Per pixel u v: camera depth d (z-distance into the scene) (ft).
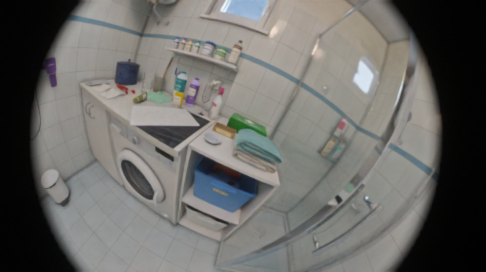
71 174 1.456
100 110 1.478
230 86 2.855
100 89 1.528
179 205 2.200
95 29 0.919
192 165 1.962
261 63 2.514
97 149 2.105
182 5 2.015
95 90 1.404
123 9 1.232
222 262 1.784
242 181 3.089
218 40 2.423
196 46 2.280
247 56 2.499
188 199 2.168
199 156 2.224
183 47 2.362
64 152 1.194
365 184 0.478
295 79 2.510
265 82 2.679
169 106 2.334
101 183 2.191
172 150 1.316
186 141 1.545
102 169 2.539
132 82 2.541
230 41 2.400
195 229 2.691
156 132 1.397
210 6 2.069
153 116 1.687
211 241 2.657
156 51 2.686
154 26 2.330
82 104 1.587
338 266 1.143
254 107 2.963
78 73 1.112
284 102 2.780
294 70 2.433
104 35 1.277
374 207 0.413
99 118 1.573
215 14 2.239
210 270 1.893
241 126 2.446
